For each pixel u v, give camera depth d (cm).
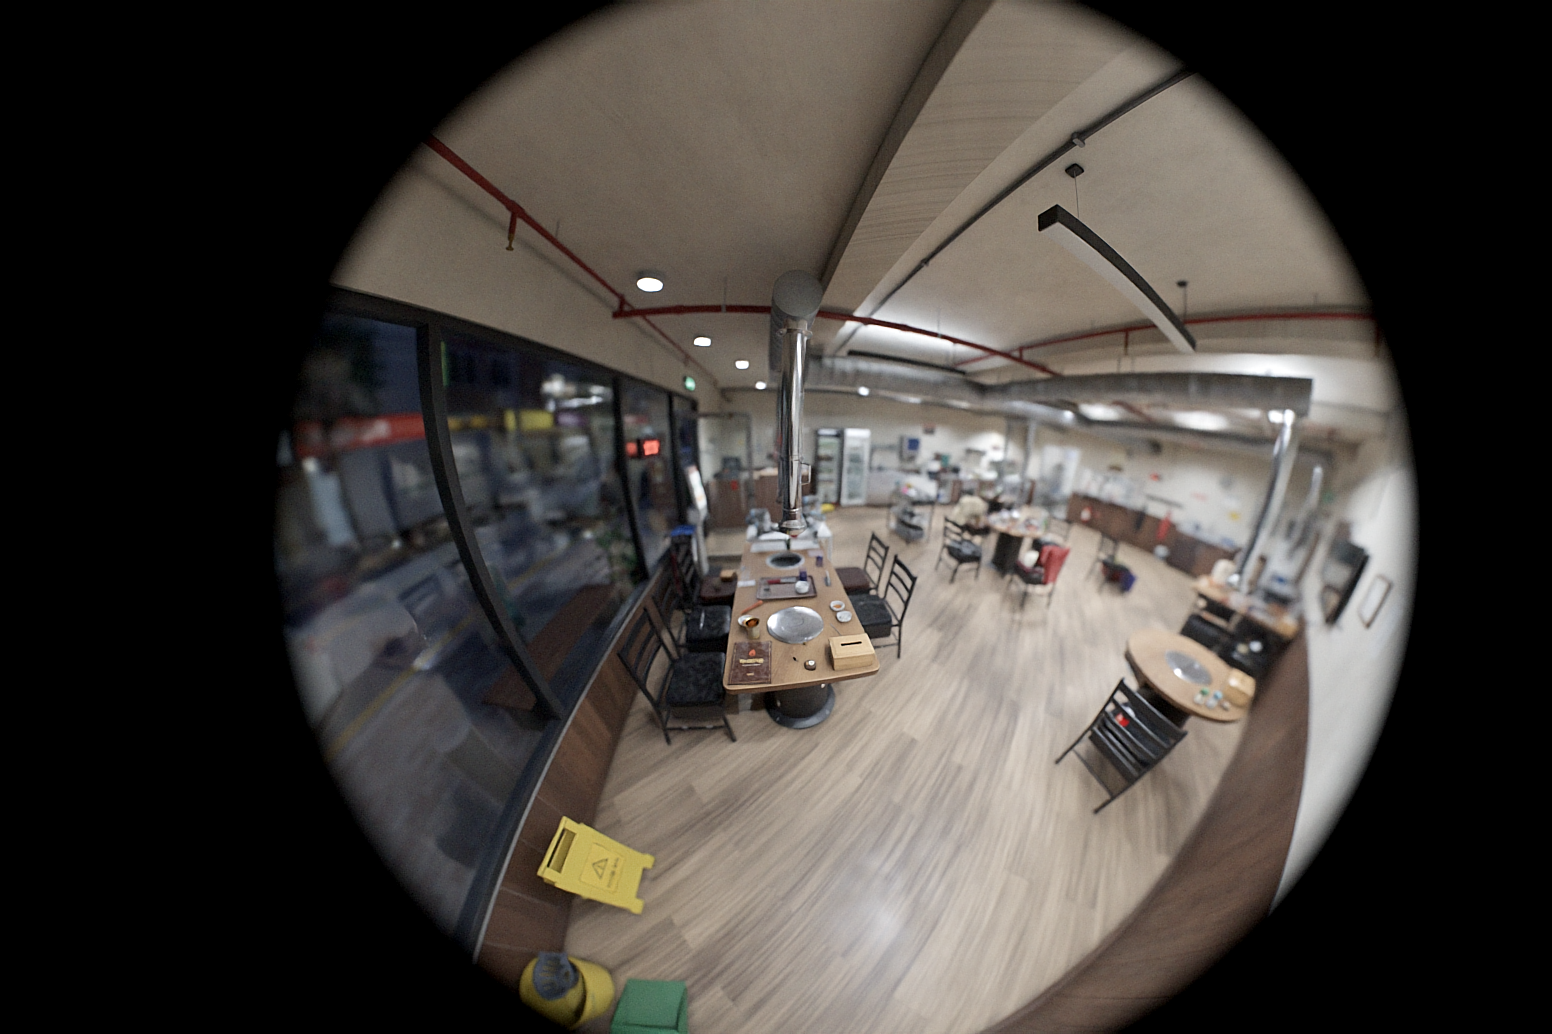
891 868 87.2
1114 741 102.7
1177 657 114.5
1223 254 35.8
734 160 50.5
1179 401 108.0
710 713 138.8
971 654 234.6
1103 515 589.6
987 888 72.7
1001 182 52.9
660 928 49.6
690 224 78.4
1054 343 157.2
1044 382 203.8
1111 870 62.4
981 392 282.5
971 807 113.2
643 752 129.3
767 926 60.4
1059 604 307.0
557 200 43.6
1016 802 111.4
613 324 143.2
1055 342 155.9
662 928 49.8
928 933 58.2
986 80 18.2
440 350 38.4
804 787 127.1
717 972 39.2
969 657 231.0
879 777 134.4
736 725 161.2
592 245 73.8
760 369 389.8
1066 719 158.5
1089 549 492.7
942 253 100.8
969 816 108.5
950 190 51.3
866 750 151.6
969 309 156.0
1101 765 119.1
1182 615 257.3
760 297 157.5
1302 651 69.9
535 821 52.8
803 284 95.9
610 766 114.5
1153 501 459.5
